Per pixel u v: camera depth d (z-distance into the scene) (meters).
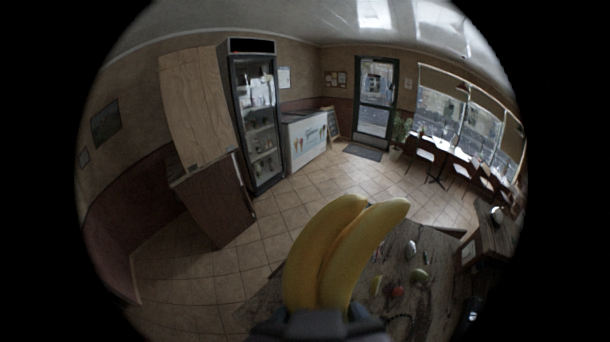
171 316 0.465
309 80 2.772
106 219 0.461
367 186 2.042
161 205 1.266
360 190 1.981
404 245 0.384
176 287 0.776
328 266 0.124
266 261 1.207
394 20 0.757
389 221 0.131
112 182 0.585
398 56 1.728
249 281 1.022
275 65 1.331
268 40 1.098
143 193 1.017
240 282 1.003
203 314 0.643
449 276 0.217
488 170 0.946
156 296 0.562
